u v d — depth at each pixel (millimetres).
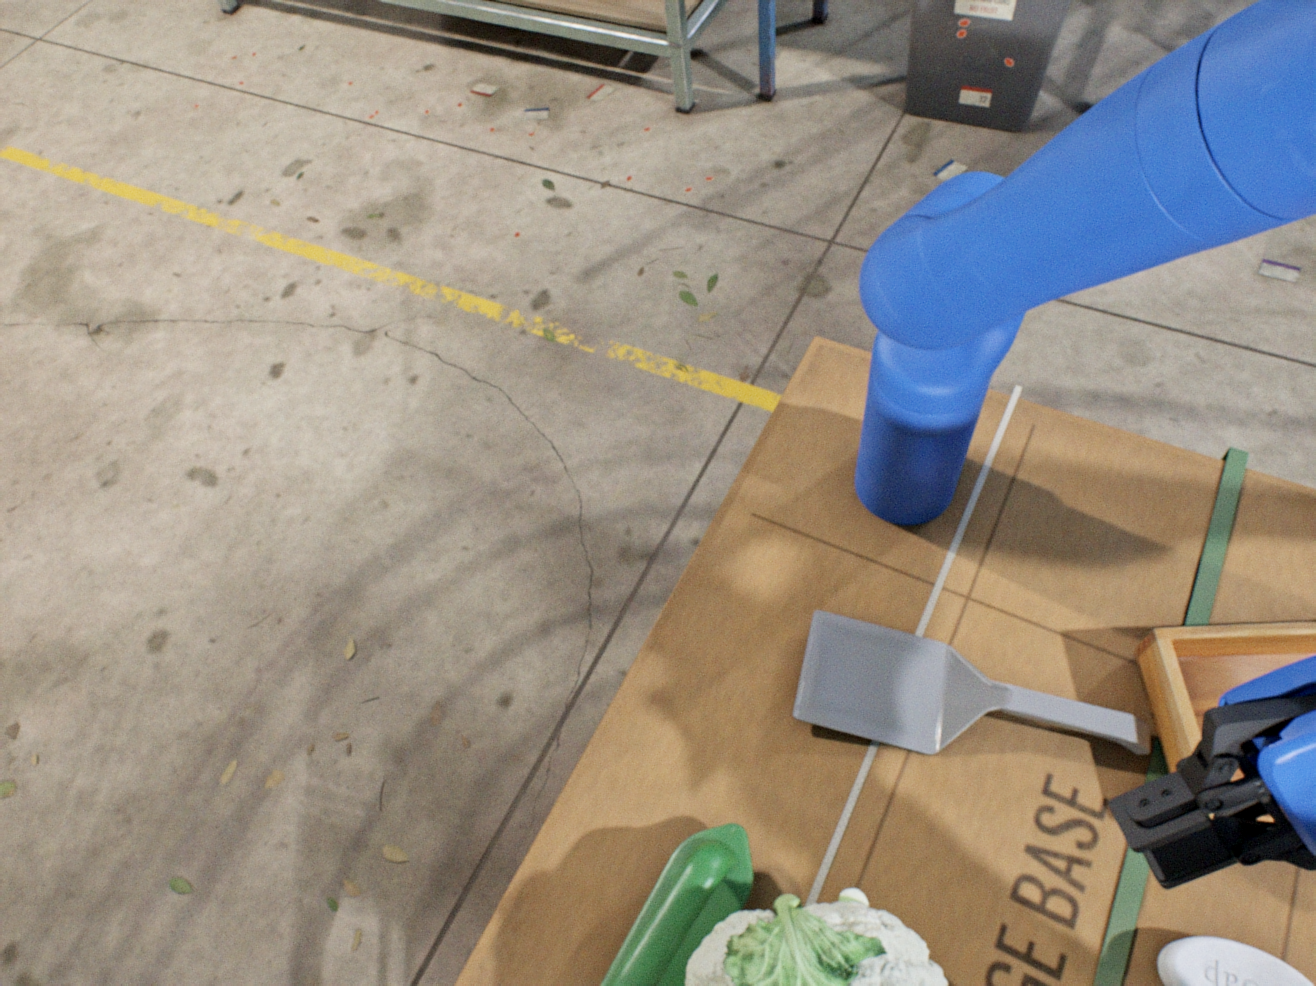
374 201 2404
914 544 800
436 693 1627
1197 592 743
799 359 1944
